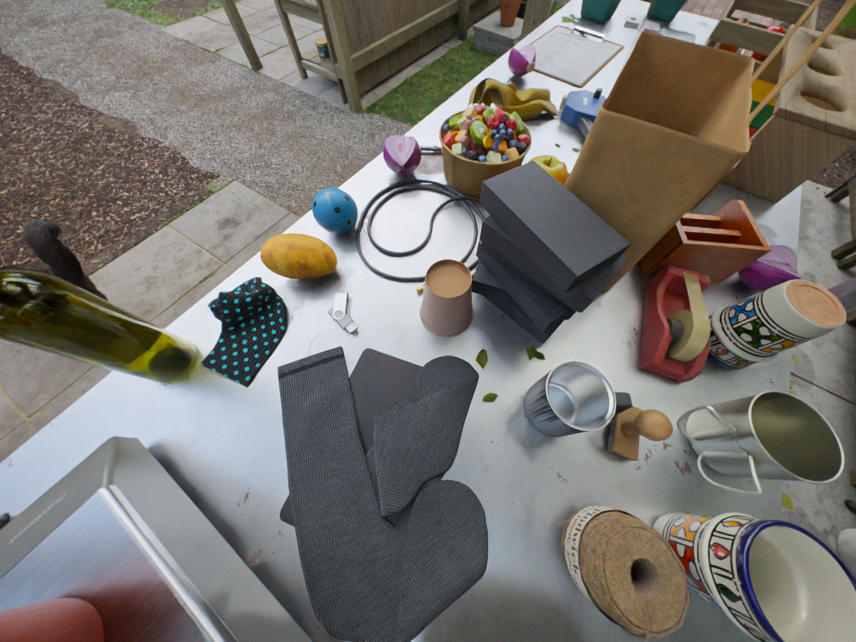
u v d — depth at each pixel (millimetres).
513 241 297
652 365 369
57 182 1739
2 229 1559
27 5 2883
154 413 342
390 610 267
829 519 1064
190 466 318
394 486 298
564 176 469
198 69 2405
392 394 358
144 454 299
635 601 215
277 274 403
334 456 321
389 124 2129
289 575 279
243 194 1741
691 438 334
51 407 1151
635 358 396
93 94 2185
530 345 400
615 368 388
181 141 1957
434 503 304
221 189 1755
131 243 1545
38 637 155
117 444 285
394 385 364
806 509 1077
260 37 2712
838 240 1736
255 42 2663
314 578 276
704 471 334
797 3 833
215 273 1473
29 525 240
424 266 456
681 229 393
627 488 323
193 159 1875
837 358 1371
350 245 471
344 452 322
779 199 548
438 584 270
